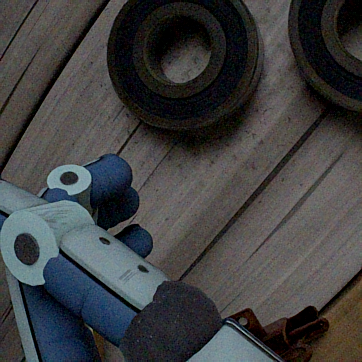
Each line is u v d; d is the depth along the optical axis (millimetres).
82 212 84
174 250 219
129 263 74
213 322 69
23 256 74
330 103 186
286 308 204
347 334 195
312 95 188
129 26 192
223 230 210
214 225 211
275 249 203
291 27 169
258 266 206
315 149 191
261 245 205
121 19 192
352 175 187
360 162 185
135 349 67
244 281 209
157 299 69
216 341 66
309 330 187
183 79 207
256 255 206
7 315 264
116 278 70
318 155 191
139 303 69
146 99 194
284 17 188
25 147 242
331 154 189
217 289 214
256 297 208
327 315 198
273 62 192
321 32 165
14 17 235
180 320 66
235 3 175
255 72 178
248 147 201
